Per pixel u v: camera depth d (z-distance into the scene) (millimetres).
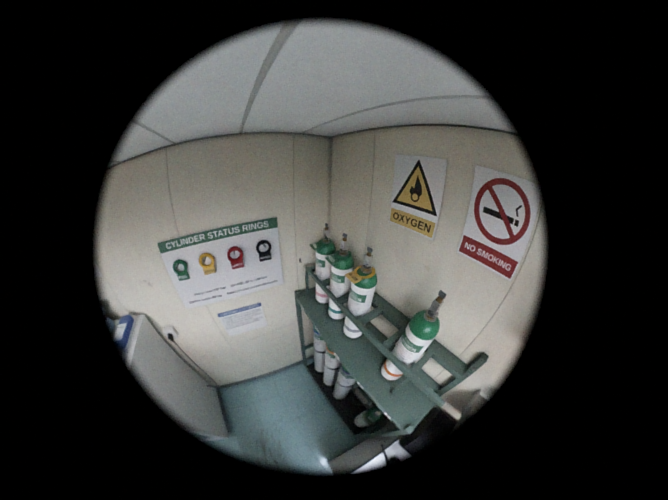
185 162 496
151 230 502
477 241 324
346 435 810
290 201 834
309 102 324
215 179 603
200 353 867
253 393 1156
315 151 784
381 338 726
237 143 585
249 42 85
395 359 436
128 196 378
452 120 259
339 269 701
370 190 662
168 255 581
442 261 442
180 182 517
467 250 356
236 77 161
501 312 257
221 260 747
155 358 475
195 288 713
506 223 236
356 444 715
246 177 674
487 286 305
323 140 777
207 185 593
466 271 368
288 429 858
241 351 1060
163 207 508
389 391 468
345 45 106
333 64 155
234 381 1170
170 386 463
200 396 701
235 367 1099
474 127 243
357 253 833
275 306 1055
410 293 580
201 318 796
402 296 618
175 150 446
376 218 671
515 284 223
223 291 810
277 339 1201
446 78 116
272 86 222
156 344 548
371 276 577
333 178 868
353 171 721
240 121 411
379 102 289
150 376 356
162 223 528
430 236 466
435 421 379
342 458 500
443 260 439
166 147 415
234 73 147
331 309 827
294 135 695
